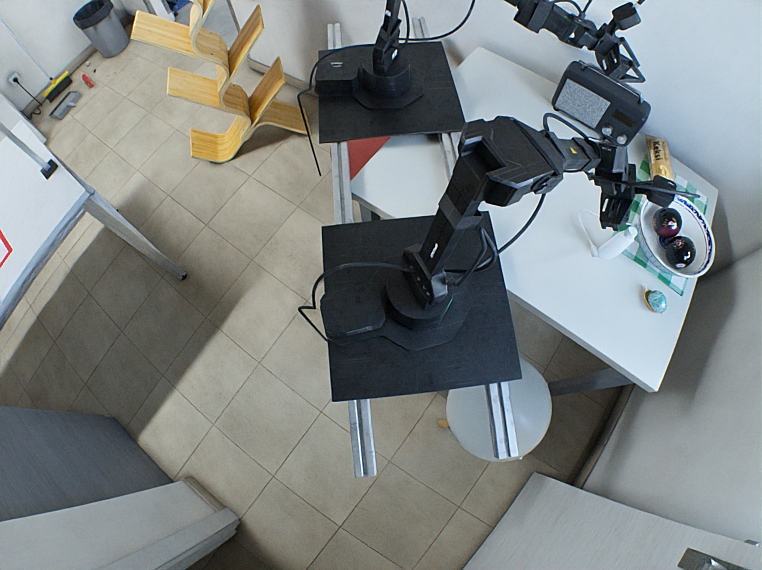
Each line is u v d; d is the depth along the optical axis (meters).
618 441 1.266
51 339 1.577
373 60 0.875
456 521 1.329
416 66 1.019
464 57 1.238
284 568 1.270
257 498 1.364
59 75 2.184
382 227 0.849
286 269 1.677
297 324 1.596
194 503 1.221
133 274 1.684
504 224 0.900
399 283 0.720
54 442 0.971
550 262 0.867
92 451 1.111
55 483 0.820
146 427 1.450
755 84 0.656
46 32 1.891
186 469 1.396
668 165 0.879
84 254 1.728
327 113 0.962
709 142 0.881
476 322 0.777
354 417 0.726
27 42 1.810
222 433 1.449
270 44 1.817
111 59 2.272
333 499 1.366
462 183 0.423
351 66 0.951
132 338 1.580
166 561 0.809
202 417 1.469
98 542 0.695
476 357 0.754
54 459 0.903
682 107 0.864
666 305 0.782
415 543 1.304
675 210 0.812
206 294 1.645
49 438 0.965
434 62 1.025
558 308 0.831
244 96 1.694
